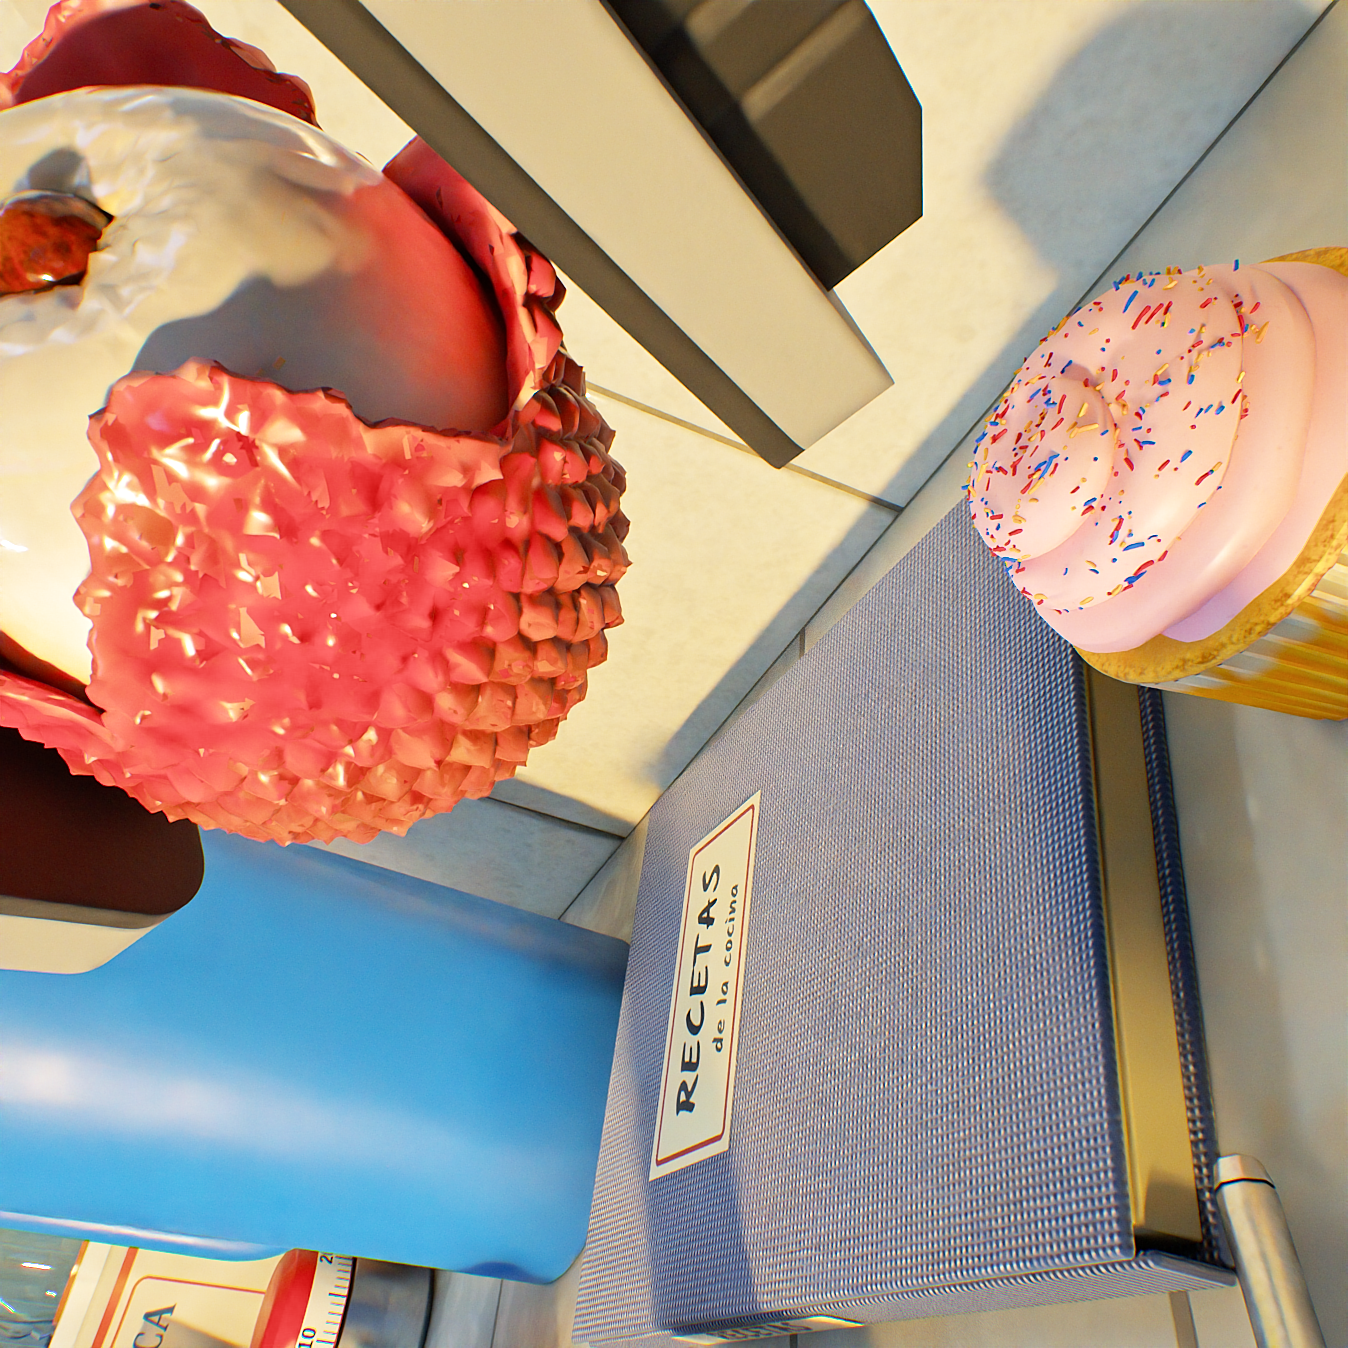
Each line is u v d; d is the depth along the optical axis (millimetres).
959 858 228
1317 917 174
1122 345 166
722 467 342
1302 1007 172
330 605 54
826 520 354
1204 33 249
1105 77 256
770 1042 275
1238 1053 180
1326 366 153
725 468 342
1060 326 180
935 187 276
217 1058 349
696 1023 317
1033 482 167
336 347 52
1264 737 194
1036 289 293
